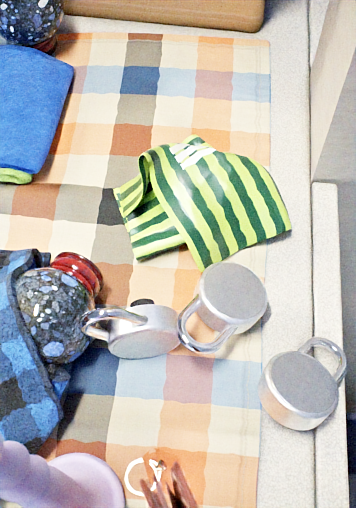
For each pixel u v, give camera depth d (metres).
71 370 0.402
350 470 1.221
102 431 0.378
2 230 0.451
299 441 0.382
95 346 0.410
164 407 0.390
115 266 0.437
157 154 0.417
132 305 0.395
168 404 0.391
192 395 0.394
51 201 0.455
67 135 0.491
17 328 0.348
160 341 0.383
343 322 0.729
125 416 0.385
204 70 0.523
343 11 0.396
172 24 0.548
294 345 0.411
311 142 0.489
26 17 0.473
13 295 0.355
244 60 0.528
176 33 0.544
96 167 0.477
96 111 0.502
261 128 0.494
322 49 0.468
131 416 0.385
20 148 0.454
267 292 0.429
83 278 0.392
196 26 0.545
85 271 0.395
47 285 0.362
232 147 0.485
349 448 1.071
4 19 0.474
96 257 0.441
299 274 0.435
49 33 0.495
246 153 0.483
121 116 0.500
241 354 0.407
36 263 0.420
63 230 0.451
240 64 0.526
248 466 0.372
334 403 0.364
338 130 0.418
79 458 0.364
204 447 0.374
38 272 0.372
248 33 0.544
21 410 0.350
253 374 0.401
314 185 0.470
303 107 0.505
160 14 0.538
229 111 0.502
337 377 0.384
